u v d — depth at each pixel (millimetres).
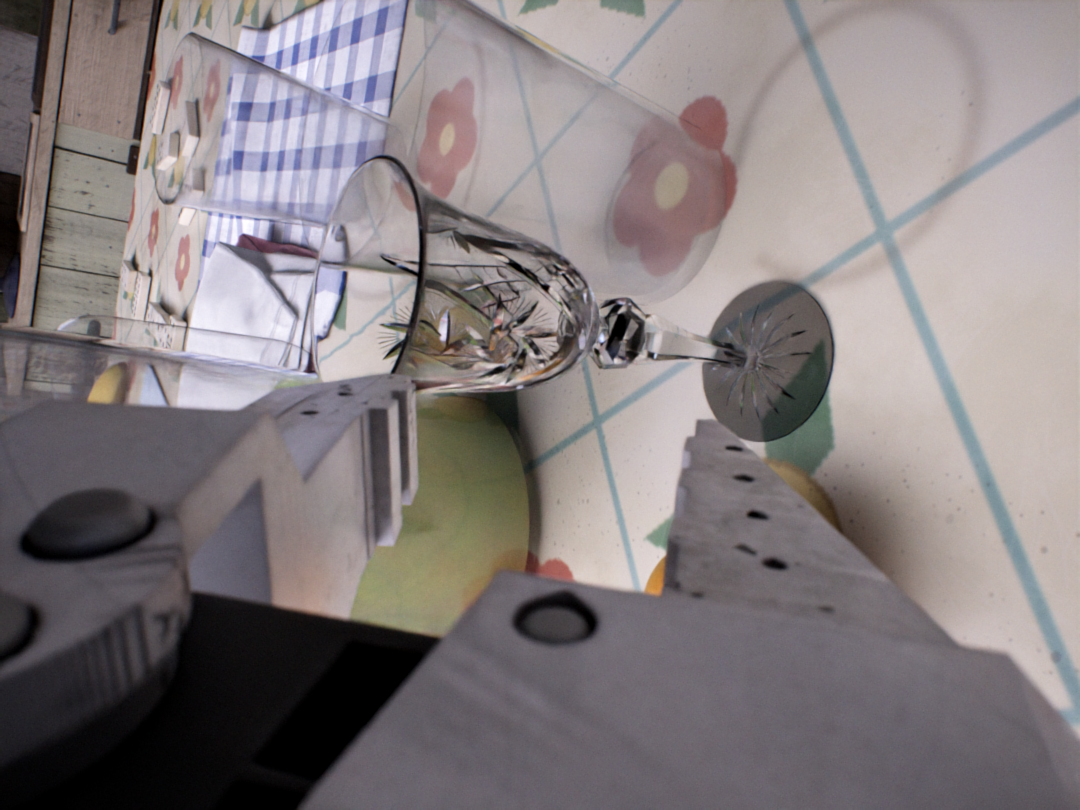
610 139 306
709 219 262
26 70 2038
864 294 215
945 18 204
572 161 323
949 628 191
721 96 262
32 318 1968
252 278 555
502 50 371
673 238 274
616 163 302
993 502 185
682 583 60
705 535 69
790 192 237
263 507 61
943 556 193
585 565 298
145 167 1037
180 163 876
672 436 267
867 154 218
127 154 1938
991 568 185
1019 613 179
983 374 189
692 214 268
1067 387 175
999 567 183
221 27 784
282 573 66
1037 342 181
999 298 188
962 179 197
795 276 233
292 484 68
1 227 2125
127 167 1935
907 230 207
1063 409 176
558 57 337
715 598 58
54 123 1831
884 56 217
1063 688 172
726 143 259
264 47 648
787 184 238
